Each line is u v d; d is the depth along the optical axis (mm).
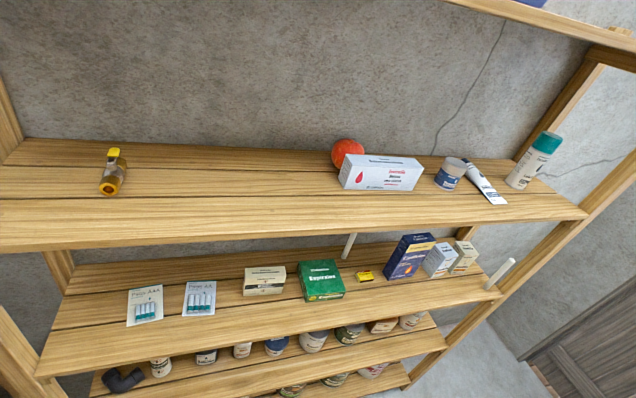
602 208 864
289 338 1236
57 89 576
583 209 884
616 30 814
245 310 853
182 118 676
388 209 677
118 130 655
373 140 867
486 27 736
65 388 1275
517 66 838
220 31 588
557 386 1866
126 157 625
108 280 837
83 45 543
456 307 1936
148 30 555
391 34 683
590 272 1629
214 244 963
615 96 1033
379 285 1027
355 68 712
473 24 722
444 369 1848
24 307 914
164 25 557
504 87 873
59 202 494
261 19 594
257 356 1154
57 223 461
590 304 1629
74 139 635
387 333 1348
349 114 789
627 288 1488
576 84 901
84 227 466
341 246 1137
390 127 853
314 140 811
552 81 909
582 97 991
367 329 1343
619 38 478
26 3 488
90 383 1304
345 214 630
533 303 1908
